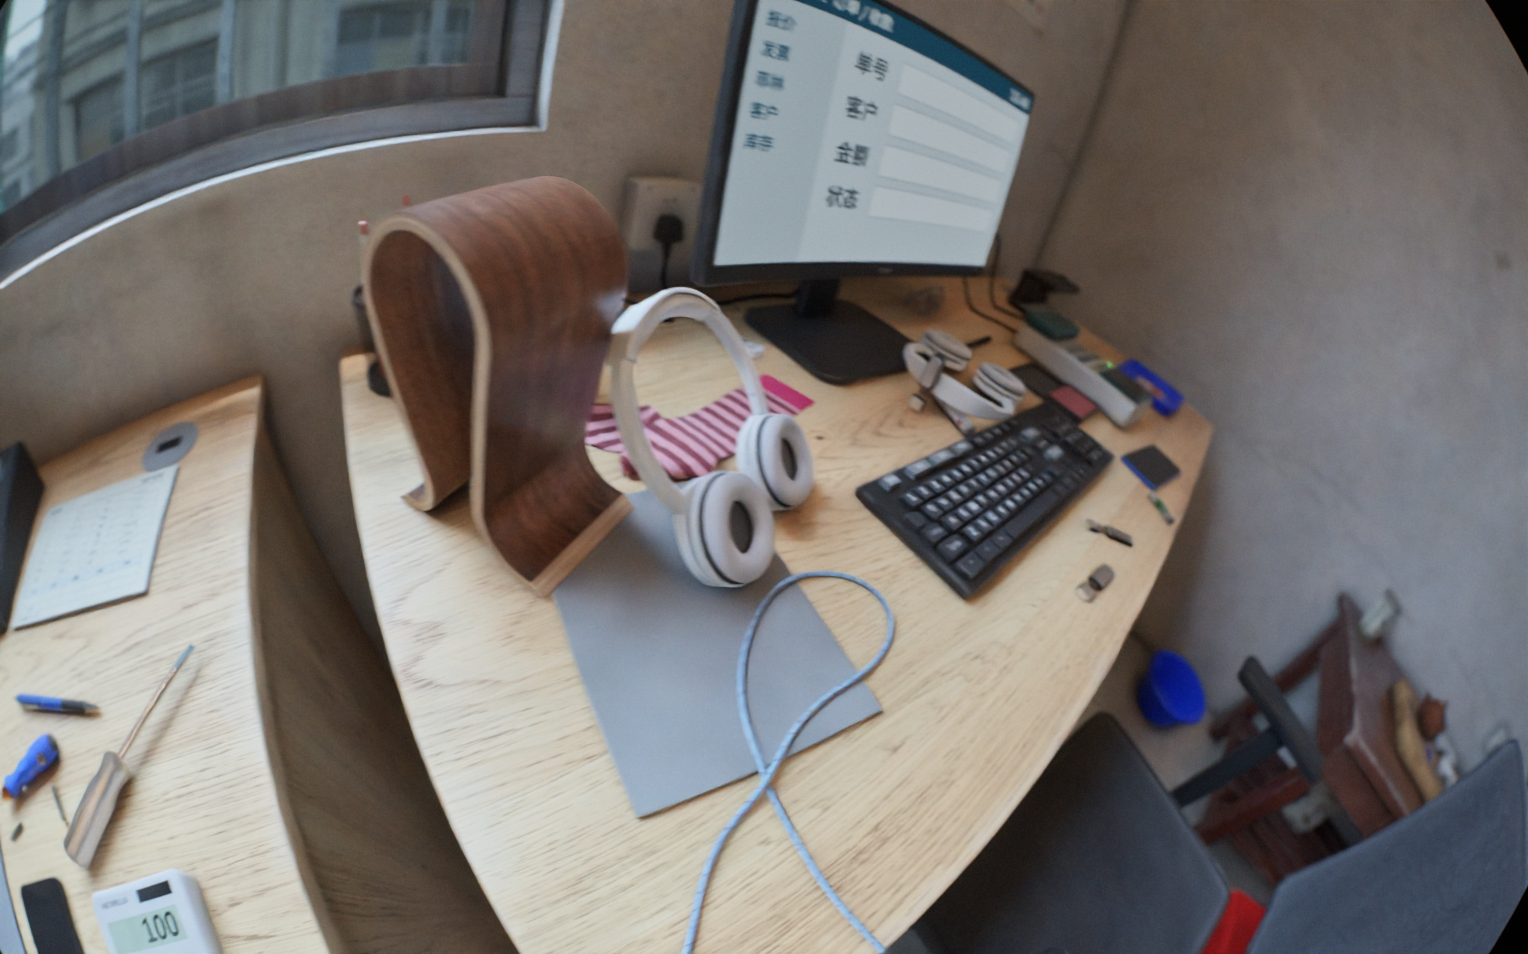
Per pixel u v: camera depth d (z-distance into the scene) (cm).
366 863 27.0
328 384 49.4
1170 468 67.3
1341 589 80.9
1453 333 39.7
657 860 22.5
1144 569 48.3
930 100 48.4
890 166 51.5
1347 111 45.7
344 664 50.1
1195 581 121.5
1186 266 102.9
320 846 21.4
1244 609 108.5
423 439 30.4
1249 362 95.9
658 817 24.3
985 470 51.1
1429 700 39.8
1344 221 60.4
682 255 70.6
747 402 54.0
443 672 27.2
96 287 21.8
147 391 32.1
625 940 19.0
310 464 53.0
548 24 41.4
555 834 22.3
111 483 25.9
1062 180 118.9
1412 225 42.3
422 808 55.0
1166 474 65.2
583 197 26.4
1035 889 43.5
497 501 31.2
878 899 22.5
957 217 64.1
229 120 28.6
